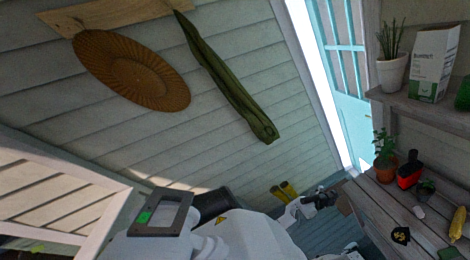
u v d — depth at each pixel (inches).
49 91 29.54
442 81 15.93
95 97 32.46
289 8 37.96
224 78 39.28
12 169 32.28
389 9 19.23
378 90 22.97
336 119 63.70
